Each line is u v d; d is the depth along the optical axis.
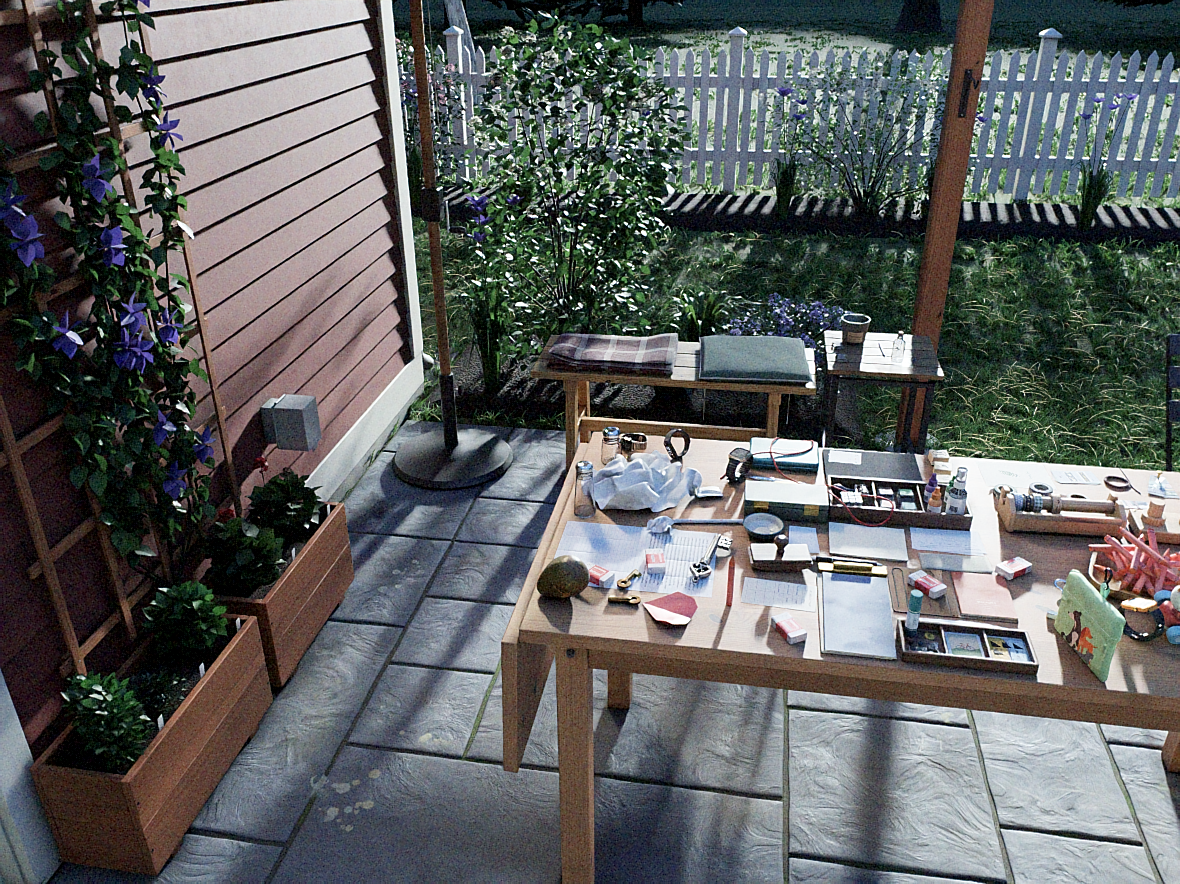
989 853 2.123
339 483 3.457
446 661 2.706
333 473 3.400
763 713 2.512
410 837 2.177
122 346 2.088
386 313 3.821
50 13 1.900
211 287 2.578
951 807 2.237
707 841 2.159
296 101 2.962
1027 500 1.902
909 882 2.061
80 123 1.966
